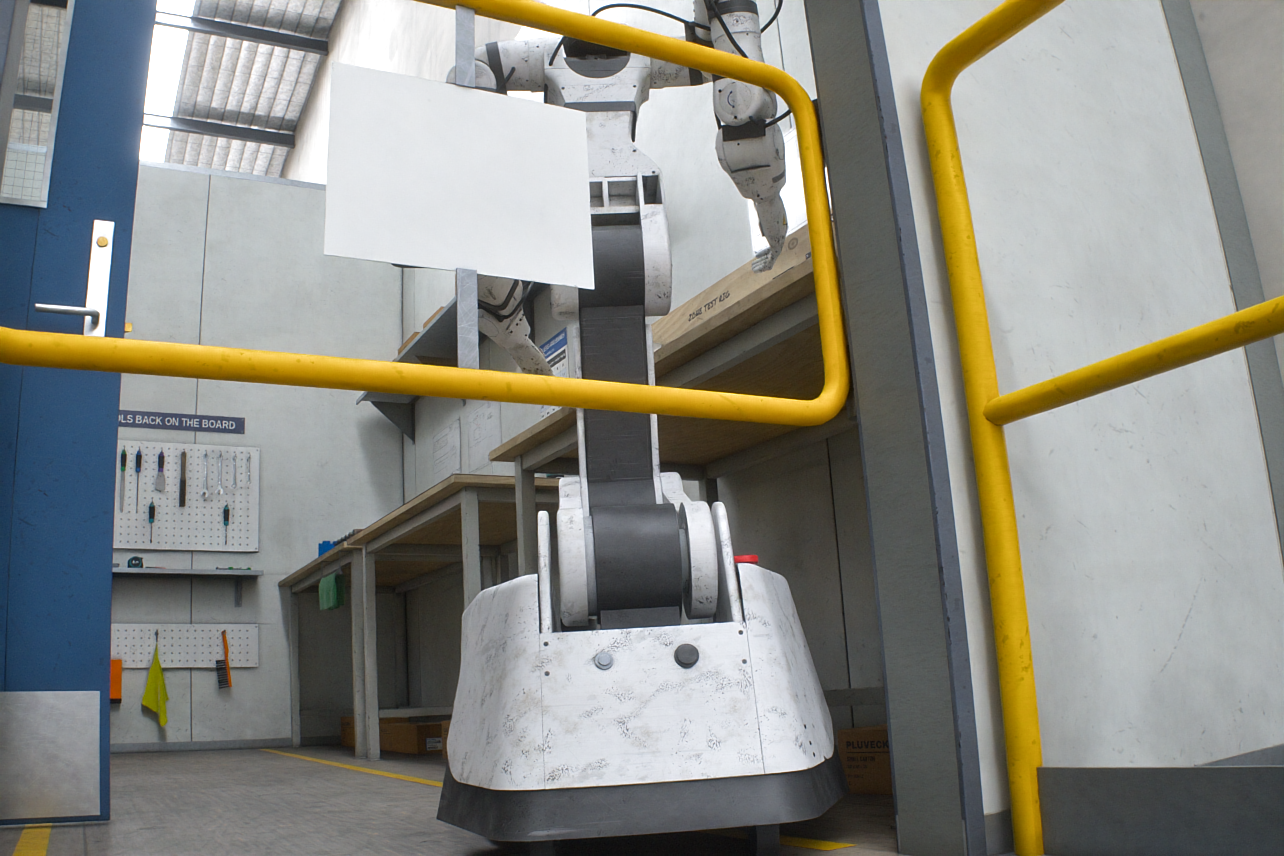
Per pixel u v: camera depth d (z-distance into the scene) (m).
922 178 1.366
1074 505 1.366
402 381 1.095
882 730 1.882
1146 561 1.420
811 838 1.431
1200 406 1.577
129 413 5.276
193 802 2.352
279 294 5.821
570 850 1.471
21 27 0.924
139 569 4.953
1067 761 1.256
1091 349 1.463
